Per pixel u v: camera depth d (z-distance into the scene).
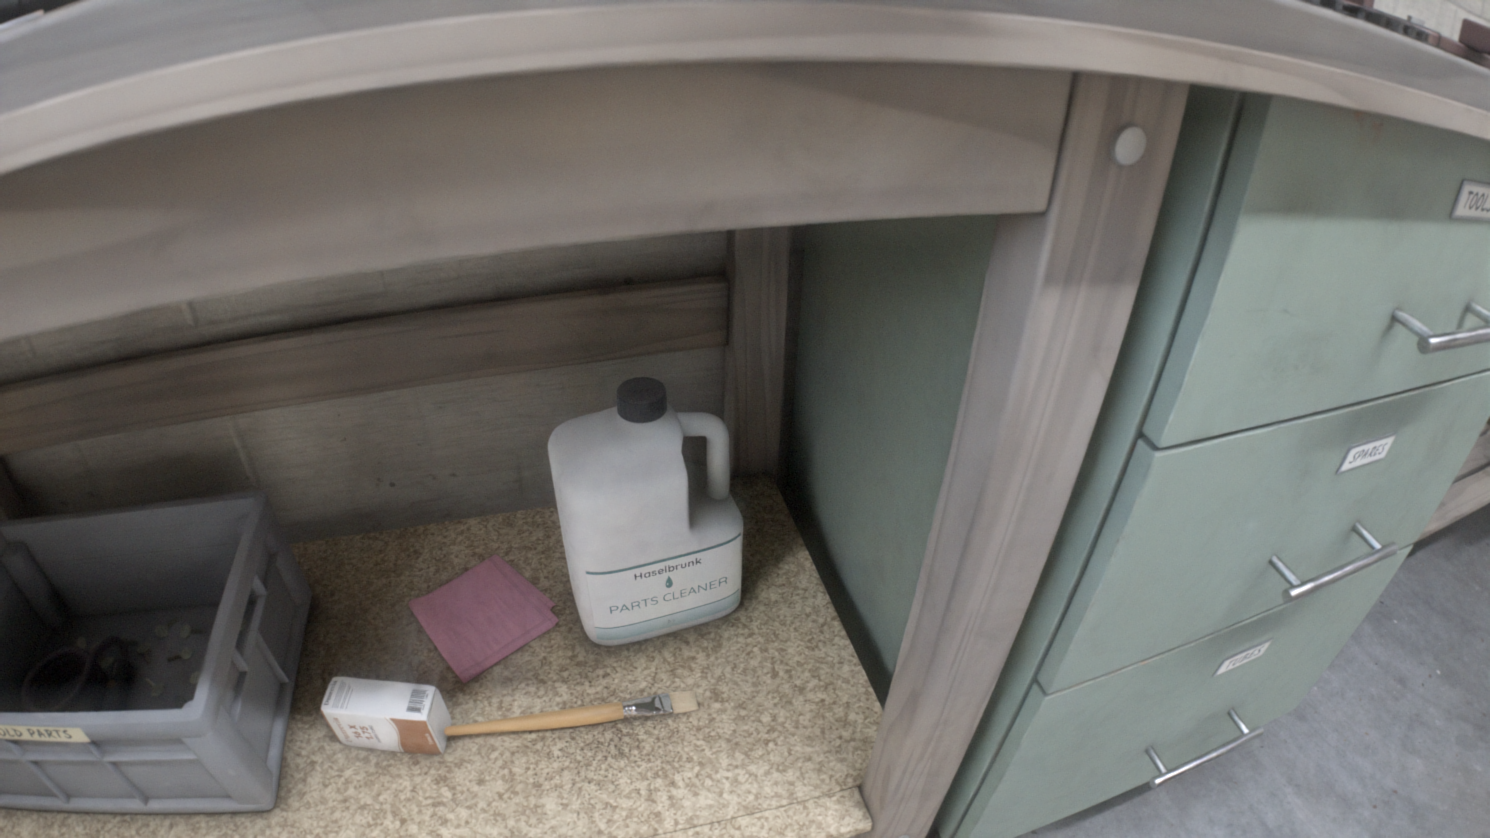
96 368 0.744
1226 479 0.458
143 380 0.762
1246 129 0.315
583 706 0.765
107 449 0.842
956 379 0.633
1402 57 0.262
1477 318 0.467
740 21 0.198
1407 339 0.443
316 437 0.935
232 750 0.569
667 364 1.027
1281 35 0.242
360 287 0.843
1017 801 0.686
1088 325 0.369
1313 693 0.993
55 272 0.217
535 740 0.728
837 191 0.295
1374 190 0.348
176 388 0.783
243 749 0.590
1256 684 0.735
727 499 0.834
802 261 0.993
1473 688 0.958
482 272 0.880
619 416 0.737
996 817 0.696
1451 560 1.210
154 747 0.547
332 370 0.837
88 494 0.866
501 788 0.682
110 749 0.537
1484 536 1.263
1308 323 0.394
